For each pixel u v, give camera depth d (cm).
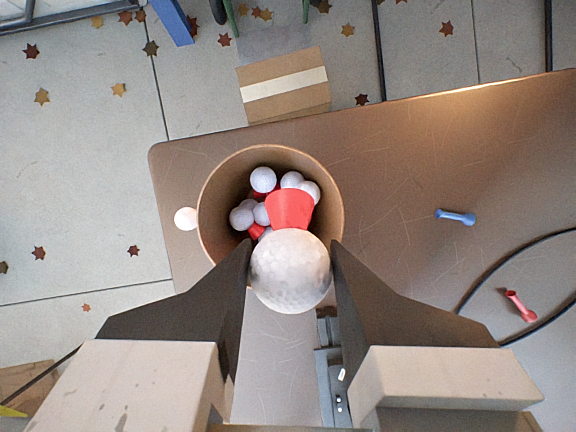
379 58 106.0
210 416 6.1
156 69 112.2
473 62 108.1
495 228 44.5
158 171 45.3
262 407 49.0
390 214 44.8
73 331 125.0
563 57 106.9
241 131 44.2
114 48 111.9
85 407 5.3
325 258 10.5
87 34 111.7
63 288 123.1
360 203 44.8
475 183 43.9
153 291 121.9
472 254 45.1
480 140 43.2
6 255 122.4
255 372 48.4
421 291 45.9
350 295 8.2
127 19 110.4
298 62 72.8
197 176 45.2
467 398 5.4
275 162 36.5
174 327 7.0
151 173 45.6
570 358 46.3
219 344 6.8
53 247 121.3
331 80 110.5
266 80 73.5
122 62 112.4
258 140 44.3
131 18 110.1
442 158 43.7
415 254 45.4
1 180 119.0
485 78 108.6
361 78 110.1
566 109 42.3
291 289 9.7
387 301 7.8
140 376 5.7
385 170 44.1
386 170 44.1
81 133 115.8
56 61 113.2
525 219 44.2
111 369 5.9
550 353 46.3
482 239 44.8
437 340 6.6
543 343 46.2
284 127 44.0
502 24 106.4
